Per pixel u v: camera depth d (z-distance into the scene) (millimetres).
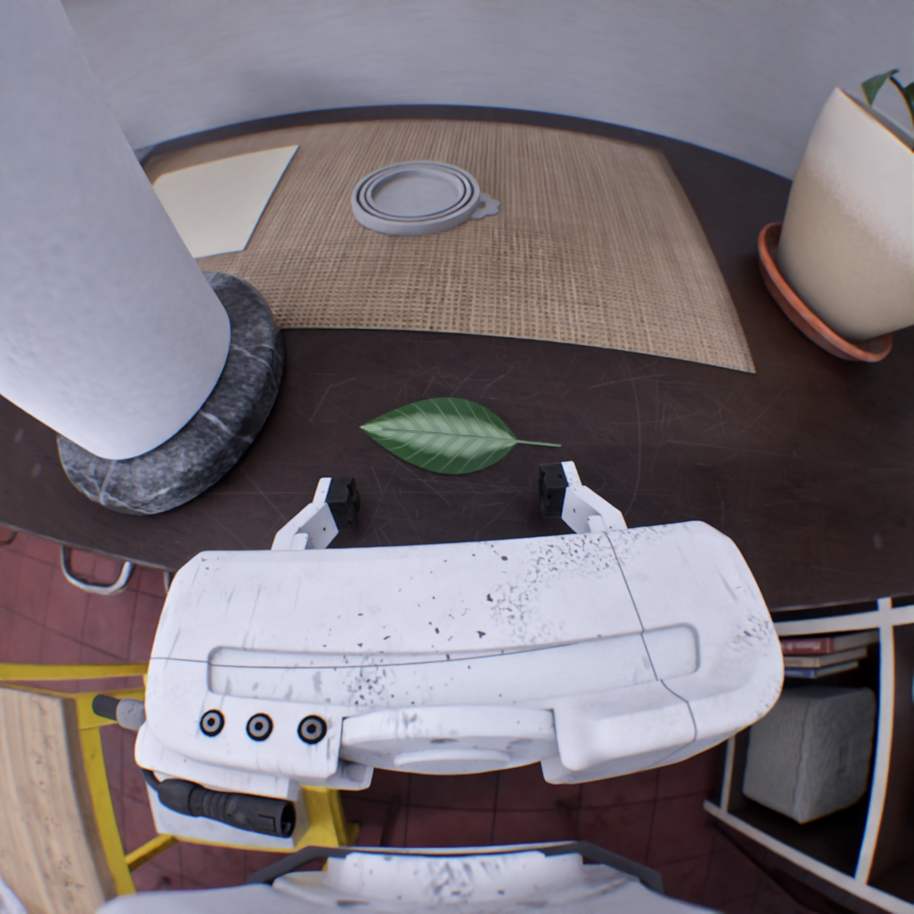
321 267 250
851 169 138
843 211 159
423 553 131
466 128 329
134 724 96
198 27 253
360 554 132
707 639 99
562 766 99
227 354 193
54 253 82
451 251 255
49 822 144
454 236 262
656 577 117
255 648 107
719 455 207
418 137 320
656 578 117
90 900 124
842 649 532
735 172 337
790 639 660
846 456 210
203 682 98
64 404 122
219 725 88
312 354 225
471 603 116
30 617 851
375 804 760
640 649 103
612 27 270
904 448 214
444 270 248
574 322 235
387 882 55
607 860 58
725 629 99
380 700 98
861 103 142
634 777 782
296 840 544
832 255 185
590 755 77
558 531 191
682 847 698
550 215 274
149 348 138
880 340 232
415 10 274
